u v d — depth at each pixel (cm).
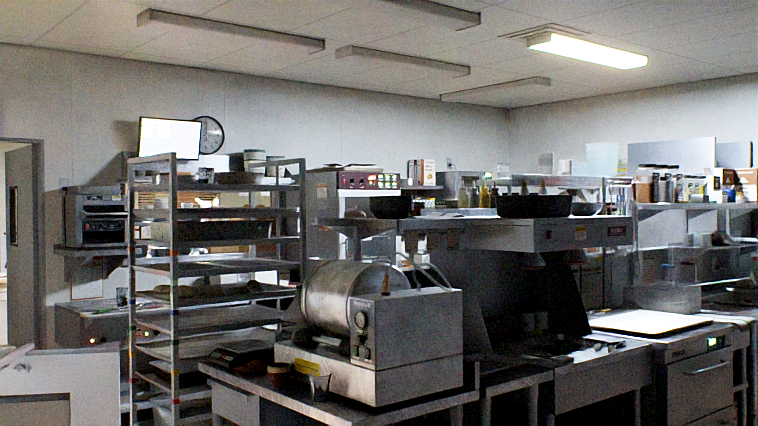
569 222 297.2
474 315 307.5
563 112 750.3
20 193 514.0
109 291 516.9
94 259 509.4
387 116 691.0
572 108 741.3
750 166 598.3
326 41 474.7
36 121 484.3
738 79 608.2
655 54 523.6
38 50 484.6
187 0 378.4
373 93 678.8
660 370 322.5
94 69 509.3
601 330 351.2
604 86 663.8
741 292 495.8
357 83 637.8
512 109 804.4
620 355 305.1
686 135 645.0
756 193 526.9
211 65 552.1
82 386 410.7
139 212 315.4
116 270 520.1
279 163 342.1
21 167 510.5
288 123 616.8
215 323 309.7
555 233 290.9
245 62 541.6
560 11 405.3
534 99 742.3
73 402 410.0
